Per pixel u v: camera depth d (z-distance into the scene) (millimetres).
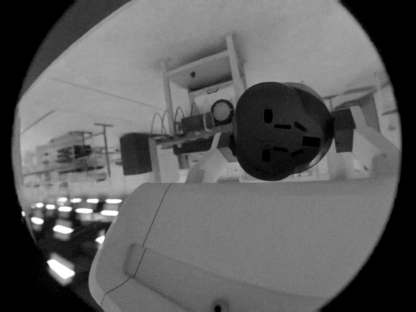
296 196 60
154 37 1269
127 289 69
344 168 6450
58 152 4062
